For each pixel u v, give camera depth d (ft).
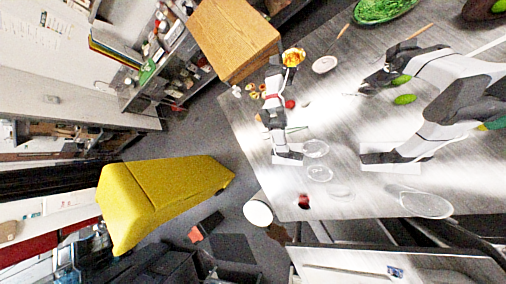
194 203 4.924
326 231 3.539
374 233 3.092
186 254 7.091
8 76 4.825
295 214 2.359
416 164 1.615
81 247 11.481
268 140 2.680
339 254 1.911
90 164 5.100
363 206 1.893
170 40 4.330
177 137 8.957
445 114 0.847
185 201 4.016
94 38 4.200
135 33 5.103
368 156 1.821
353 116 1.992
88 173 4.987
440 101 0.864
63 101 5.698
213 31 3.073
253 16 2.522
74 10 4.074
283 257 5.058
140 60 5.368
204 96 7.729
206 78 6.496
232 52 2.754
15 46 4.471
